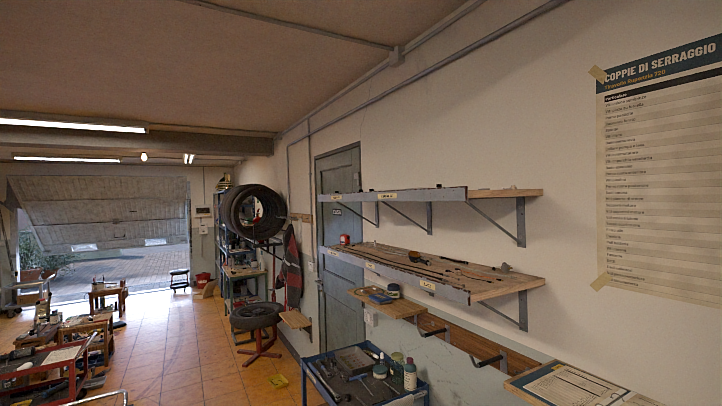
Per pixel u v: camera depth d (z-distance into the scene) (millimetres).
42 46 1605
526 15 1060
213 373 3287
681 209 772
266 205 4045
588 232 947
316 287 2891
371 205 2012
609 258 902
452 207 1412
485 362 1134
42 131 3045
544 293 1067
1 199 5362
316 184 2825
